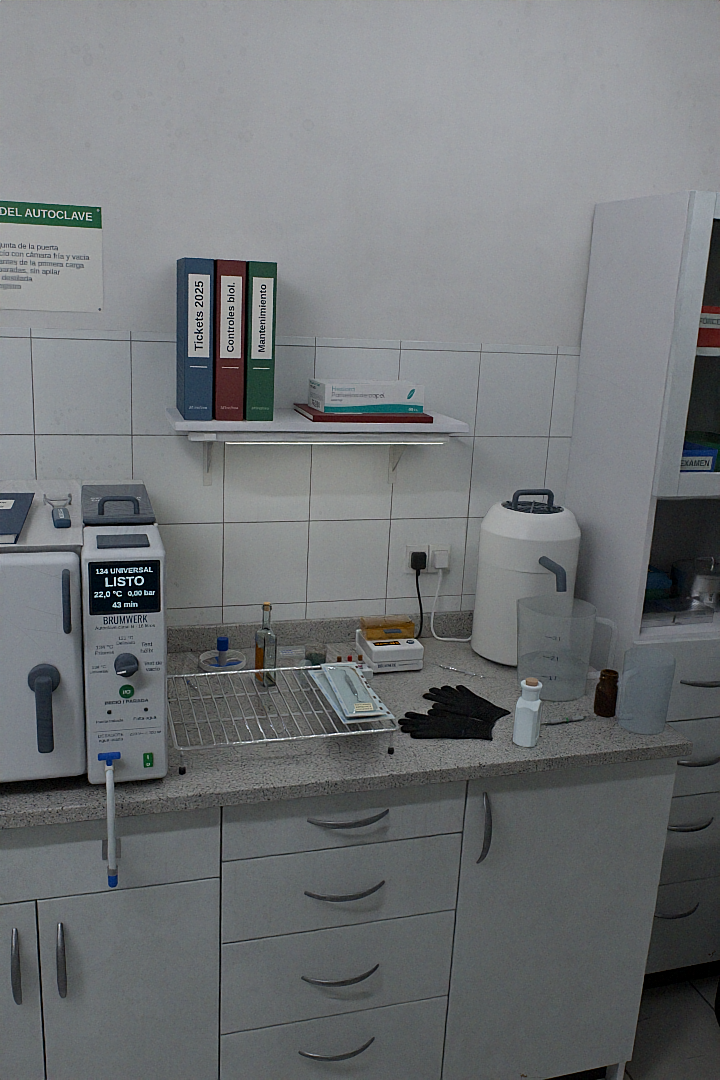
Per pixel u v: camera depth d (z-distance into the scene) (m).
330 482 2.150
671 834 2.213
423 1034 1.850
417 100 1.993
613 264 2.090
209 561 2.116
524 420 2.248
